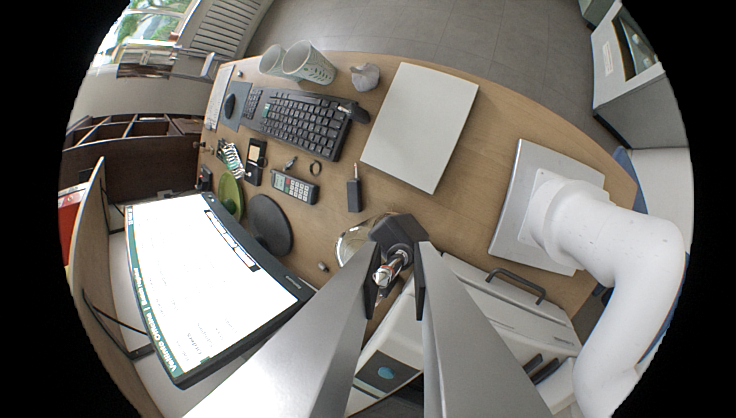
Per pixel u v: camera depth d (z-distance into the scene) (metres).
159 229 0.277
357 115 0.321
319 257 0.473
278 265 0.403
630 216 0.062
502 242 0.290
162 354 0.090
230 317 0.231
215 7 0.791
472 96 0.270
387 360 0.154
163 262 0.224
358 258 0.071
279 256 0.526
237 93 0.545
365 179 0.391
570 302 0.242
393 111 0.328
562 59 0.574
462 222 0.329
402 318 0.170
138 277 0.151
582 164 0.207
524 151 0.255
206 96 1.508
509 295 0.249
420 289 0.054
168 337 0.122
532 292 0.284
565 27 0.458
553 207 0.190
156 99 0.915
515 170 0.266
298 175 0.460
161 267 0.212
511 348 0.168
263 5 1.308
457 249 0.339
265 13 1.420
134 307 0.182
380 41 1.018
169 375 0.071
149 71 0.517
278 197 0.502
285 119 0.426
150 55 0.419
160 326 0.125
